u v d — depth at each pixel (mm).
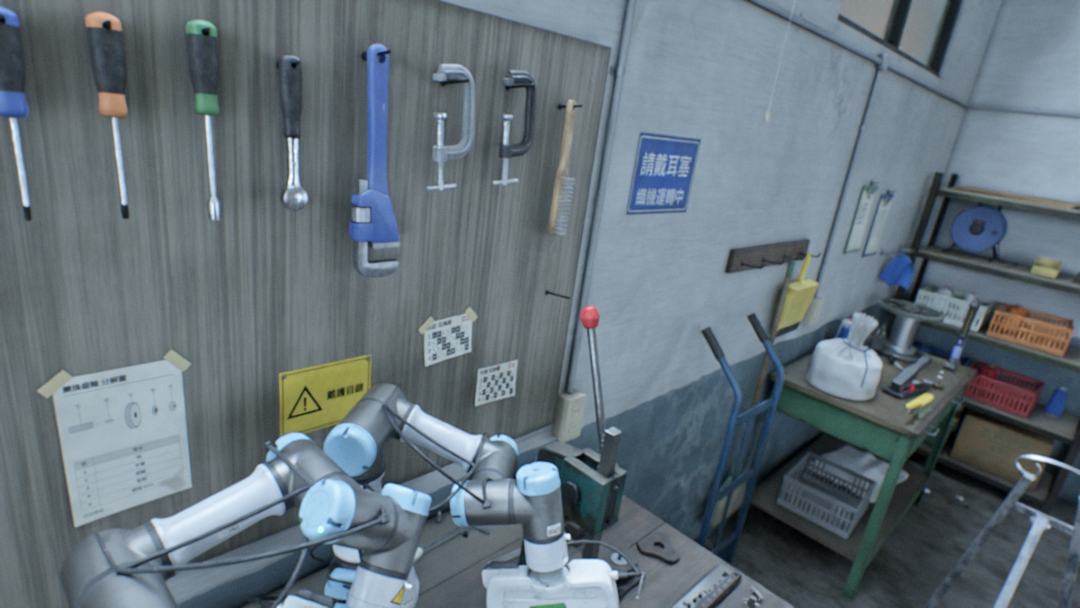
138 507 879
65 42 665
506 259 1255
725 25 1610
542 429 1594
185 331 849
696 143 1686
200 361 876
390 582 699
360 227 921
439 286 1150
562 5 1191
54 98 673
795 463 3239
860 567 2530
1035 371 3667
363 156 957
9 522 769
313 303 975
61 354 753
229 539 1001
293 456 721
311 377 1014
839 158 2493
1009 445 3483
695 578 1304
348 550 927
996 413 3464
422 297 1130
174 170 777
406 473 1244
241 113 812
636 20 1357
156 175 765
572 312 1527
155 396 846
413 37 954
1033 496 3395
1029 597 2746
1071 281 3245
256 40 798
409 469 1246
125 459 844
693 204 1781
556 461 1057
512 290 1298
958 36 3144
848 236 2891
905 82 2780
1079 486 3593
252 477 700
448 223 1119
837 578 2693
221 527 615
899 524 3155
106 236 747
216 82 737
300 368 995
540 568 869
